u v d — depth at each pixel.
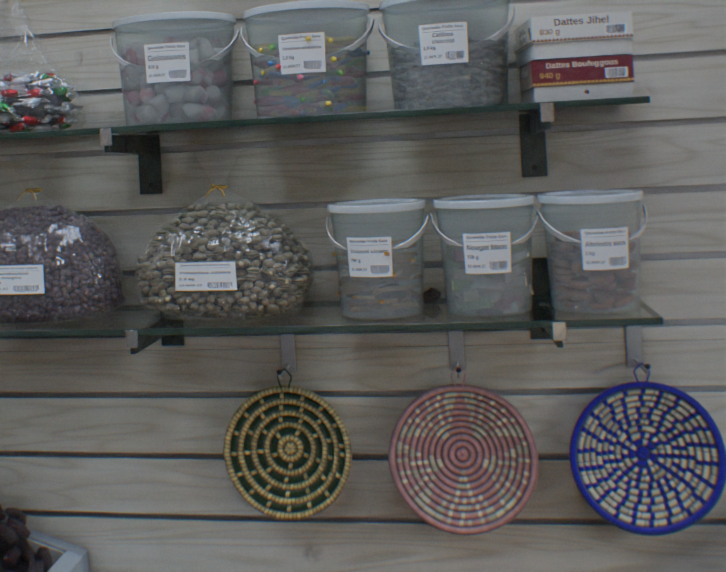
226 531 1.641
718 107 1.508
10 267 1.510
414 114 1.378
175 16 1.462
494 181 1.570
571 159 1.548
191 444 1.655
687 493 1.450
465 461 1.538
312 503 1.542
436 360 1.582
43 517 1.702
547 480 1.546
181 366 1.660
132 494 1.673
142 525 1.668
